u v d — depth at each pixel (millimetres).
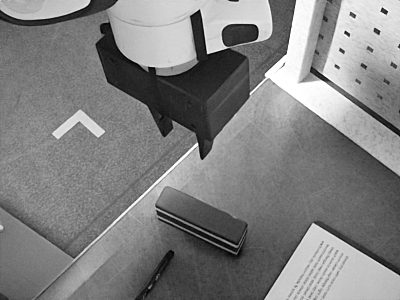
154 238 817
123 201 1765
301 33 822
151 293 782
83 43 2039
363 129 880
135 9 435
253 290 780
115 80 567
